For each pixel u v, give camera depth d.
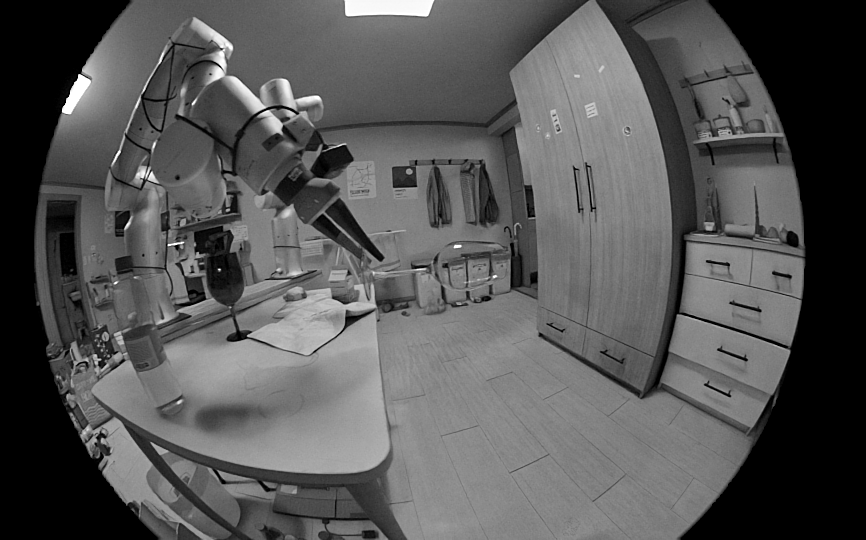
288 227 0.939
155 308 0.327
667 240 0.615
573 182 1.139
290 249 0.948
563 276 1.332
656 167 0.605
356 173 2.728
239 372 0.285
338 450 0.166
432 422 0.966
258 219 2.533
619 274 0.902
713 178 0.513
